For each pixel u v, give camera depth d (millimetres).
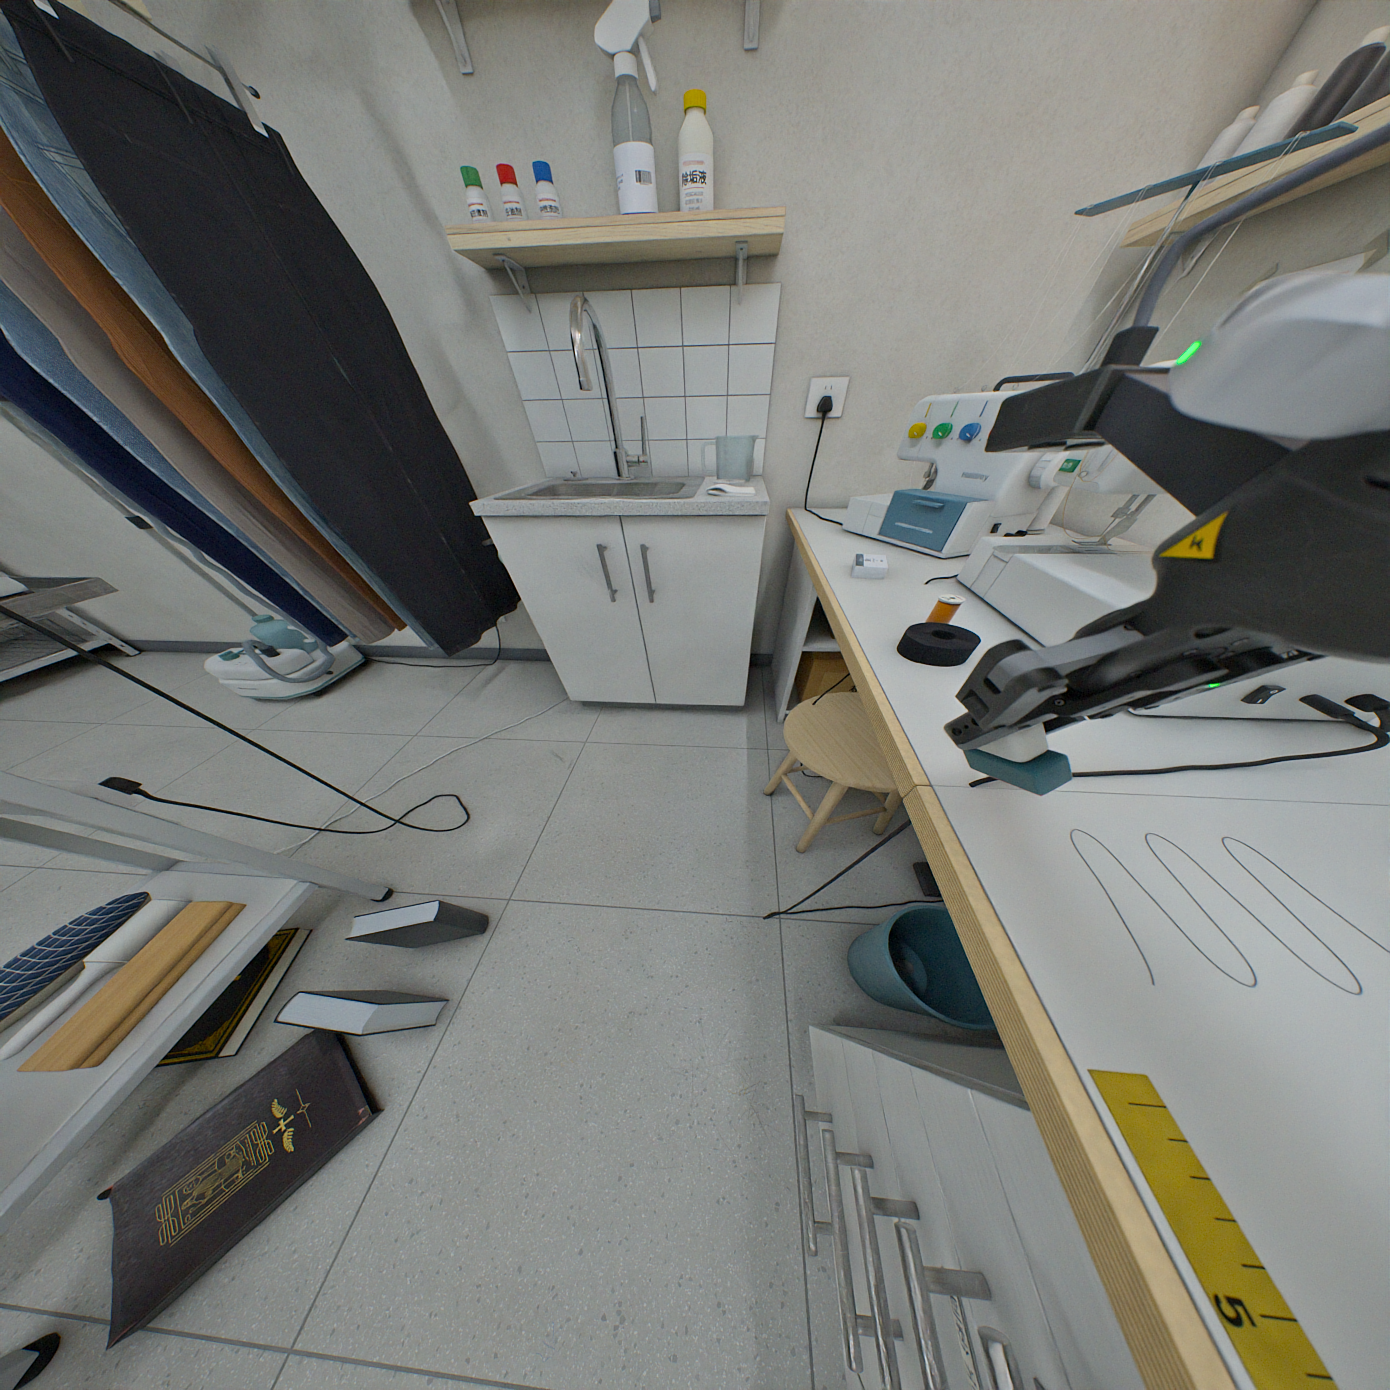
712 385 891
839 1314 459
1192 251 650
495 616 1208
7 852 980
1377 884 215
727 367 863
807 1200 429
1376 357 57
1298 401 63
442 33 578
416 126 644
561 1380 430
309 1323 460
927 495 680
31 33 389
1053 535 728
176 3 573
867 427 942
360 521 748
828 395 891
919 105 600
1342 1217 127
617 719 1374
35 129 434
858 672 413
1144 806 259
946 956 675
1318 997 174
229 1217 502
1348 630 88
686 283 768
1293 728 319
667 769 1174
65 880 917
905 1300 291
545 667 1671
